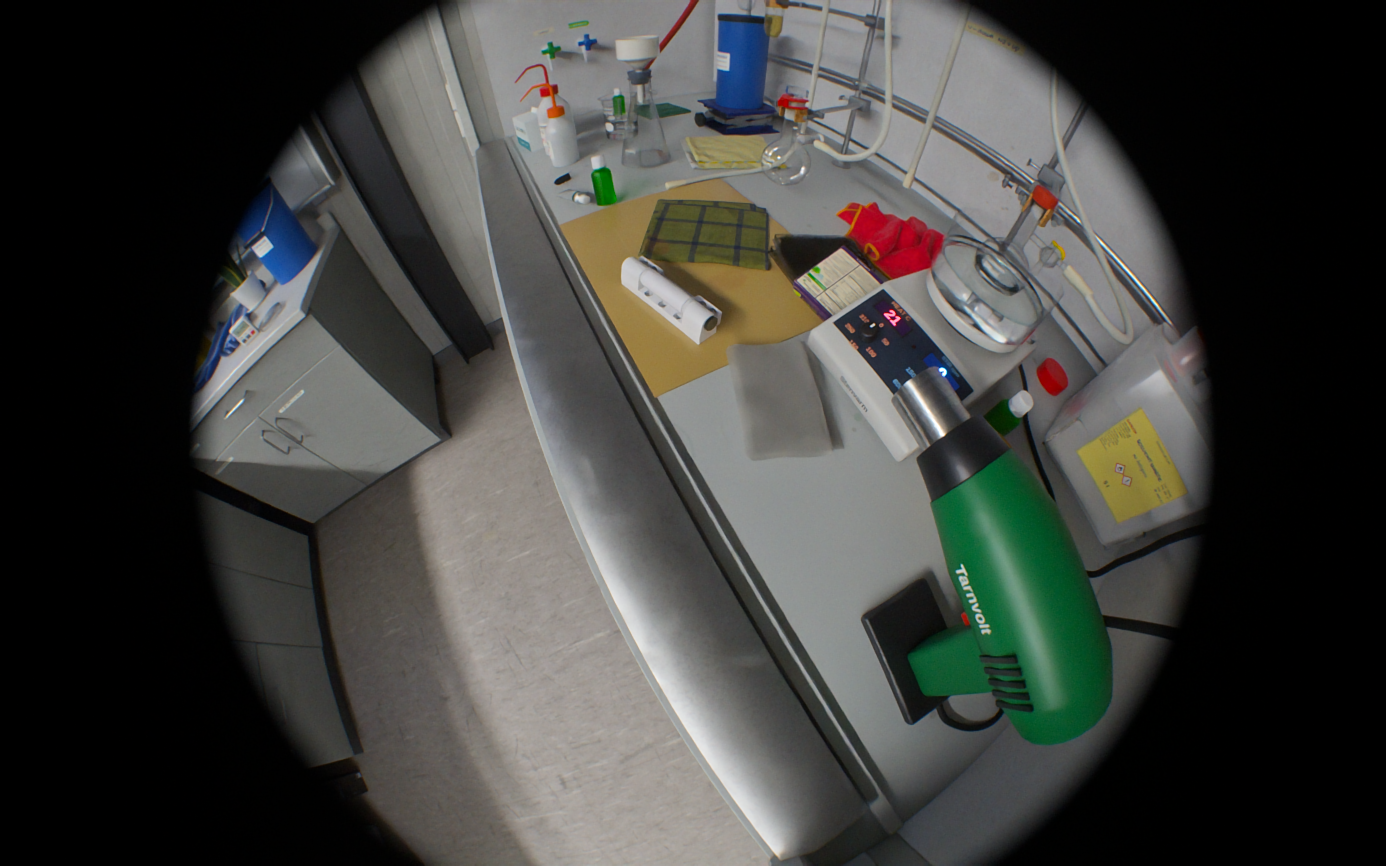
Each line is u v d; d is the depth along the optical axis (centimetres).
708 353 39.4
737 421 36.3
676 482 32.9
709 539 30.8
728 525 32.0
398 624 102.5
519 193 53.9
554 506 125.8
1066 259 36.4
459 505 124.5
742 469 34.2
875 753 22.9
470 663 100.0
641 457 32.4
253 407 57.2
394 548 115.2
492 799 77.5
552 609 110.7
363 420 93.1
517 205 51.4
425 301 114.3
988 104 32.3
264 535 76.6
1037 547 12.0
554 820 76.8
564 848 71.5
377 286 99.2
